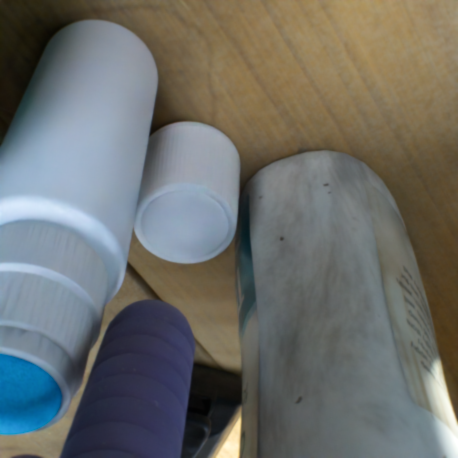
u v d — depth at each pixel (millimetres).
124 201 152
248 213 211
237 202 209
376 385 152
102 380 114
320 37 203
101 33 192
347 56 207
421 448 142
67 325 123
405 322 175
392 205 219
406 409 149
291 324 172
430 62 208
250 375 171
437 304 266
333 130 221
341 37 203
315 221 193
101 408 107
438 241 248
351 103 216
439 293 263
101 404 108
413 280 196
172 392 116
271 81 212
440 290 262
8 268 125
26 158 146
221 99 215
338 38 203
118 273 146
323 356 160
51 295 124
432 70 209
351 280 177
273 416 153
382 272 182
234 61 208
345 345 161
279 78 211
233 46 205
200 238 206
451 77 211
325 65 208
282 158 228
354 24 201
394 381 154
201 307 267
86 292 130
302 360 161
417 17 200
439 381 173
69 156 147
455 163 229
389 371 156
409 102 216
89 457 97
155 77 202
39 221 137
